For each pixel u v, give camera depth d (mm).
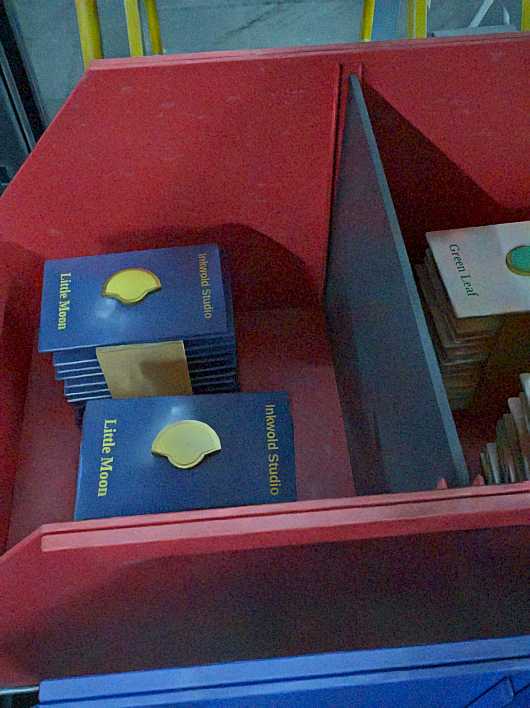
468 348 350
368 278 300
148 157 340
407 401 248
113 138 329
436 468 218
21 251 384
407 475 255
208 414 292
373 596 253
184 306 326
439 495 184
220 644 291
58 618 242
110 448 284
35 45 2917
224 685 159
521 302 323
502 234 348
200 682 159
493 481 354
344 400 385
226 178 354
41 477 378
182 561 206
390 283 261
